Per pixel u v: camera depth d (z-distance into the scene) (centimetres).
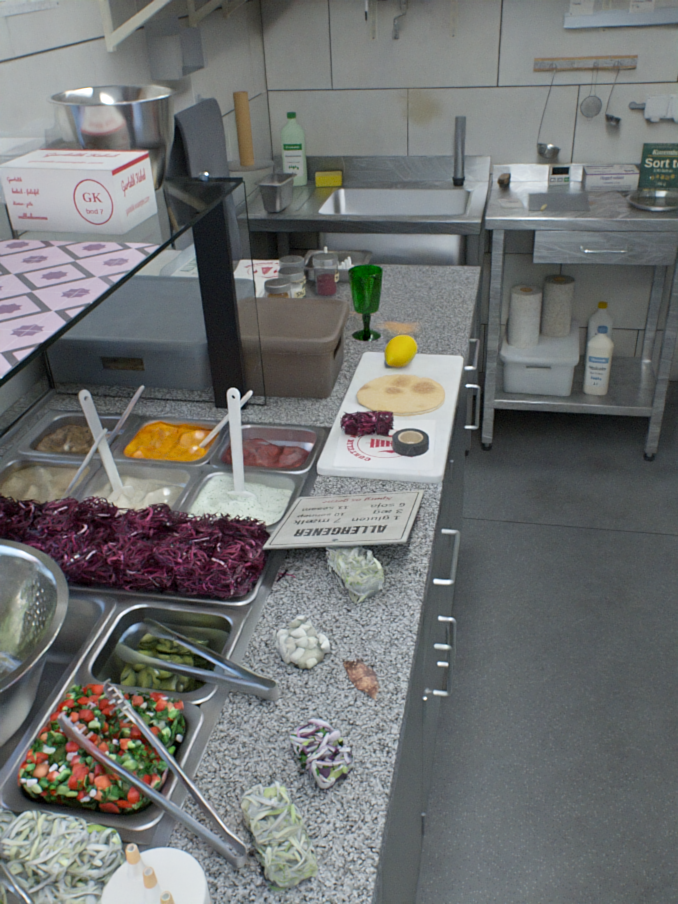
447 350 180.0
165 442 156.0
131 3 210.5
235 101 260.8
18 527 124.7
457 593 257.1
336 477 139.1
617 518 286.5
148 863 55.9
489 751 207.3
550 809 193.2
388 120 318.9
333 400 162.5
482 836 188.1
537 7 291.6
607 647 235.5
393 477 137.1
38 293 95.8
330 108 320.8
